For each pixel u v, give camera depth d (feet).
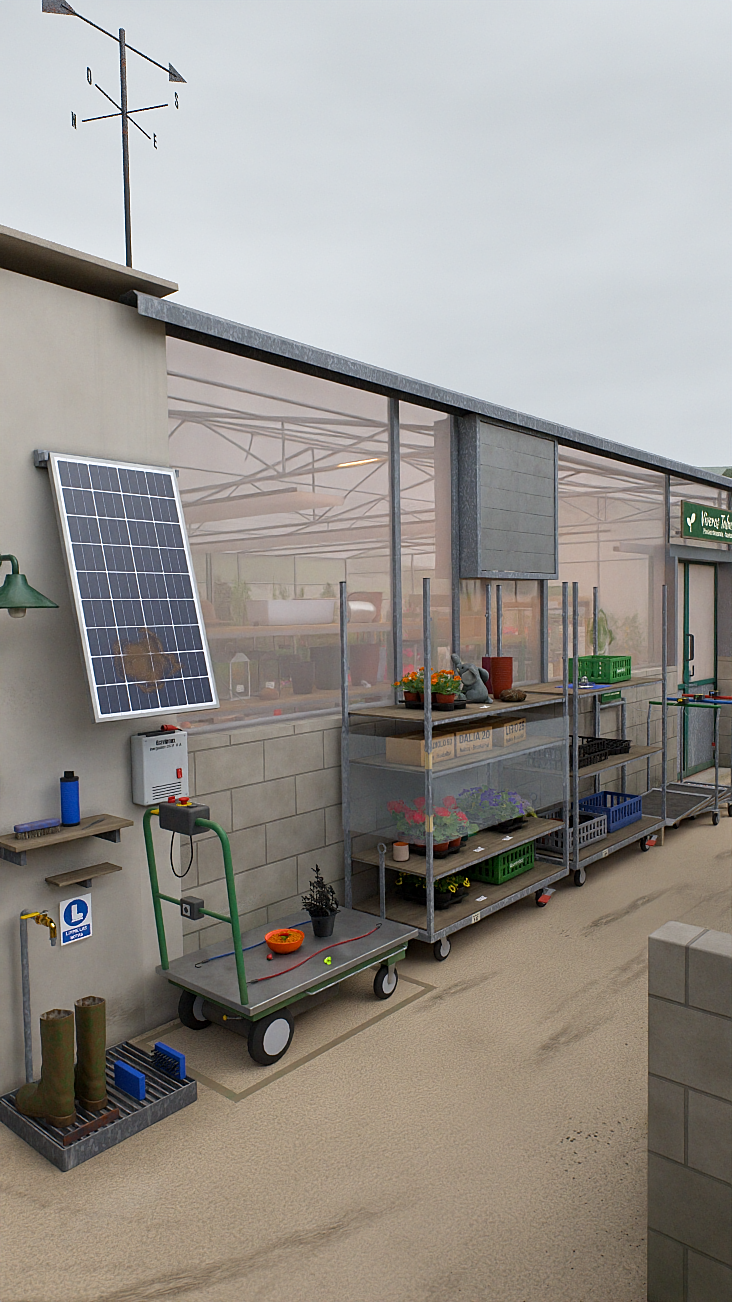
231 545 13.132
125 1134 9.392
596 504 22.226
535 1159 8.961
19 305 10.194
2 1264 7.622
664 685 20.091
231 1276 7.447
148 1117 9.613
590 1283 7.312
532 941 14.790
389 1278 7.399
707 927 15.312
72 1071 9.340
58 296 10.562
